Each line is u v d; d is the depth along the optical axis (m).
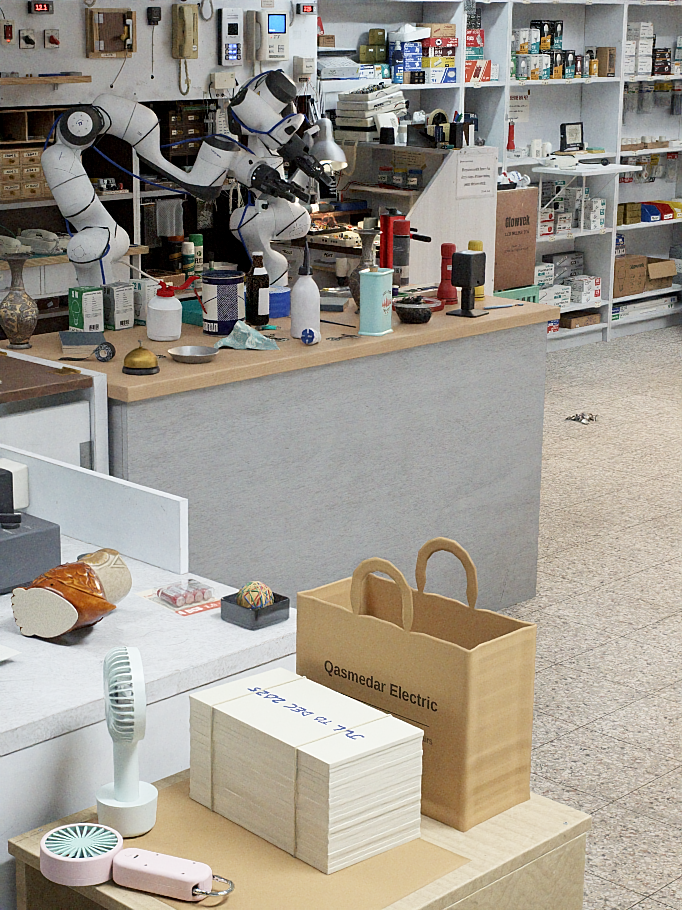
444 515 4.864
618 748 4.188
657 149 9.277
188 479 4.135
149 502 2.529
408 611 2.008
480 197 7.174
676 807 3.884
